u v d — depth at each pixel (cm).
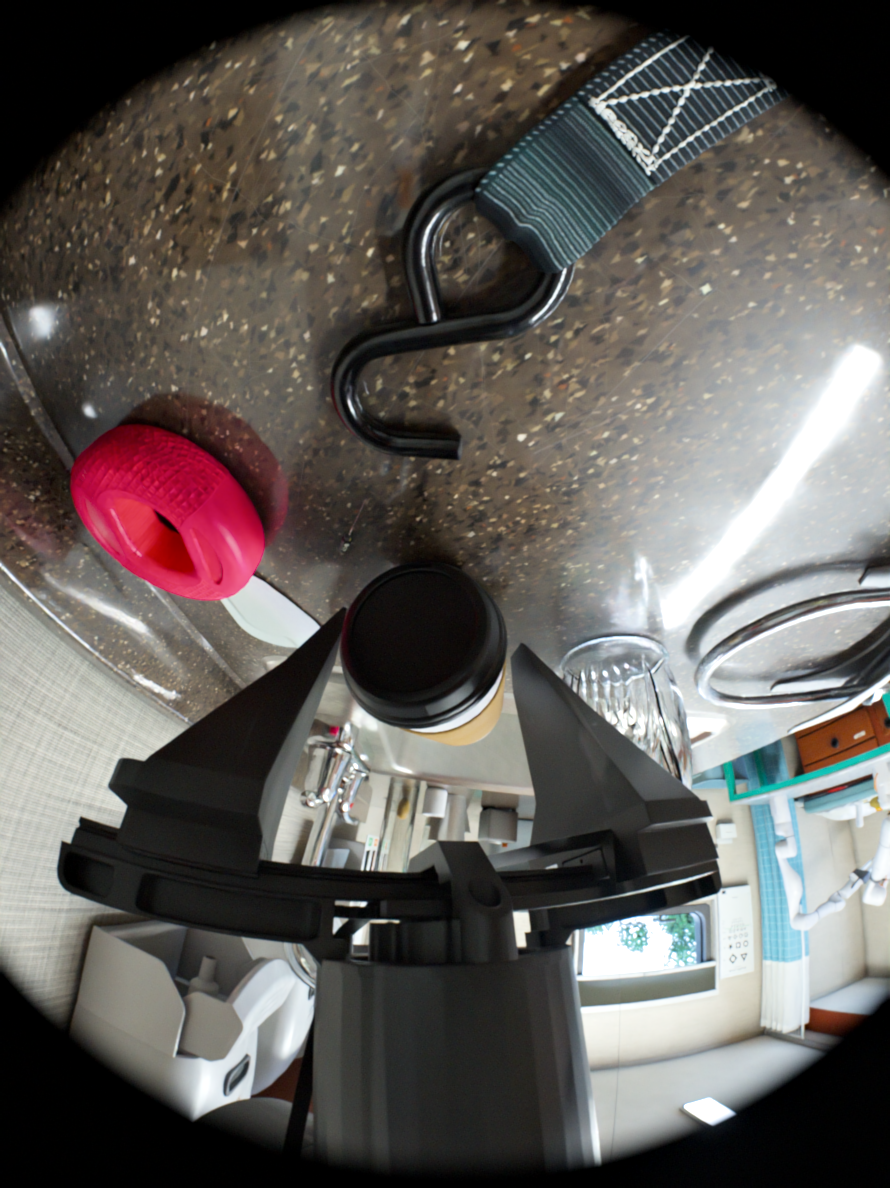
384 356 8.7
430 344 8.3
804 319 6.6
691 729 26.3
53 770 14.4
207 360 9.6
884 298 5.4
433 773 54.3
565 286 6.9
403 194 6.3
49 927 11.6
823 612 12.7
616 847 8.5
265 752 6.5
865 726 151.4
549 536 13.8
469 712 13.3
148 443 10.6
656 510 12.2
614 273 7.1
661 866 7.6
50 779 14.2
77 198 5.3
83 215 5.7
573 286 7.5
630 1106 78.7
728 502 11.4
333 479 12.9
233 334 9.0
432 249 6.7
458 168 5.4
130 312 8.3
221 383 10.2
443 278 7.7
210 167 5.5
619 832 8.6
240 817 5.7
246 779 5.8
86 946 13.8
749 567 13.5
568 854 10.1
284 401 10.6
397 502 13.4
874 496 9.8
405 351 8.5
